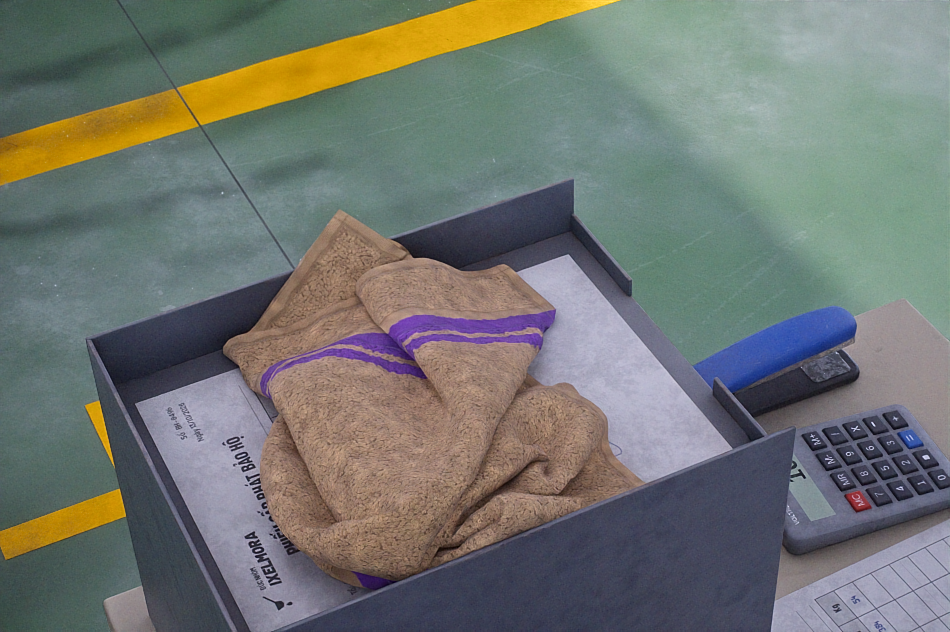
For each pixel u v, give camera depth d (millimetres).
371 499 952
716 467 1000
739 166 2833
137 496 1098
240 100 3005
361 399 1018
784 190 2785
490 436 985
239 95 3016
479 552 951
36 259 2714
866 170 2816
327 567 986
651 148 2875
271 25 3173
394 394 1038
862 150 2855
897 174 2806
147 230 2758
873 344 1441
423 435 998
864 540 1290
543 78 3028
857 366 1411
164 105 3001
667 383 1101
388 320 1074
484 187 2813
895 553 1279
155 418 1091
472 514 966
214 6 3225
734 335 2545
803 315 1382
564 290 1167
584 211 2761
